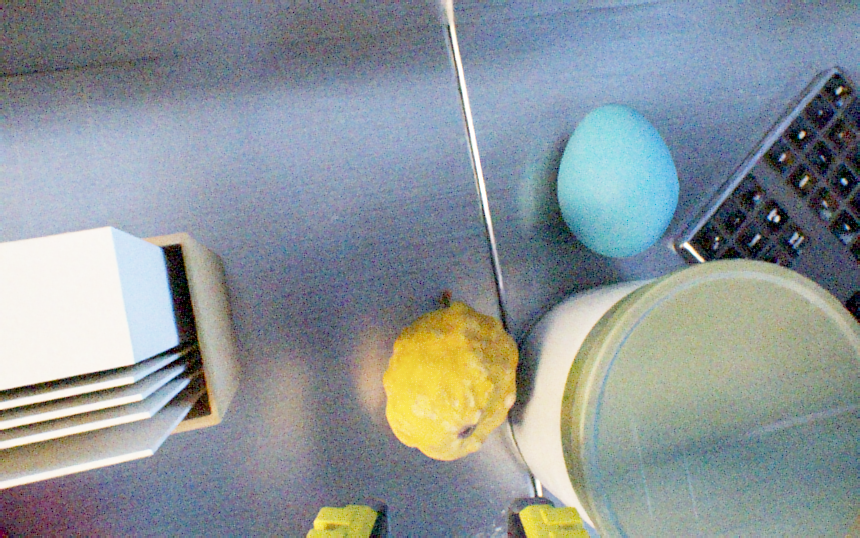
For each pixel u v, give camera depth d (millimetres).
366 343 357
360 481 352
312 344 351
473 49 377
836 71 409
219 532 338
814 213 401
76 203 333
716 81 405
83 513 326
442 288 366
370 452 354
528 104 381
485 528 364
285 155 354
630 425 261
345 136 360
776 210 394
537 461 328
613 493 258
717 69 406
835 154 406
